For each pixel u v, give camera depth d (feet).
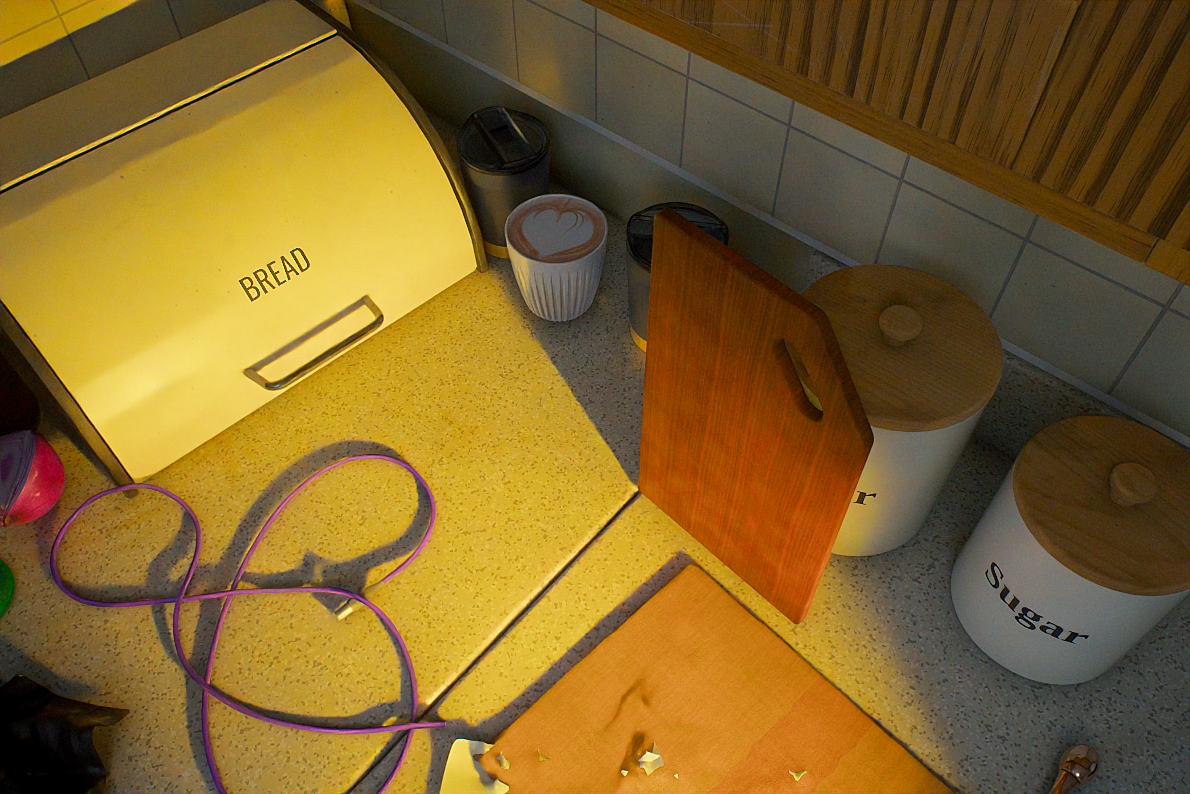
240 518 2.583
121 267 2.467
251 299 2.621
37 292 2.383
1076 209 1.054
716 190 2.862
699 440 2.223
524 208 2.860
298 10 2.967
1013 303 2.413
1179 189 0.898
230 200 2.601
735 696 2.273
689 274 1.881
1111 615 2.002
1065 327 2.355
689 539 2.543
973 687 2.302
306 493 2.630
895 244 2.546
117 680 2.315
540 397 2.826
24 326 2.360
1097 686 2.303
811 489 1.993
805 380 2.133
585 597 2.443
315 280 2.724
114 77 2.761
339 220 2.736
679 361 2.091
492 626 2.397
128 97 2.704
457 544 2.535
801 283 2.919
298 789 2.163
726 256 1.783
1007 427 2.629
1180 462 2.082
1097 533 1.978
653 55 2.701
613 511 2.598
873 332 2.198
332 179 2.726
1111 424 2.143
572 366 2.897
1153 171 0.903
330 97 2.779
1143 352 2.255
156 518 2.584
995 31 0.921
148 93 2.715
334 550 2.525
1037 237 2.253
